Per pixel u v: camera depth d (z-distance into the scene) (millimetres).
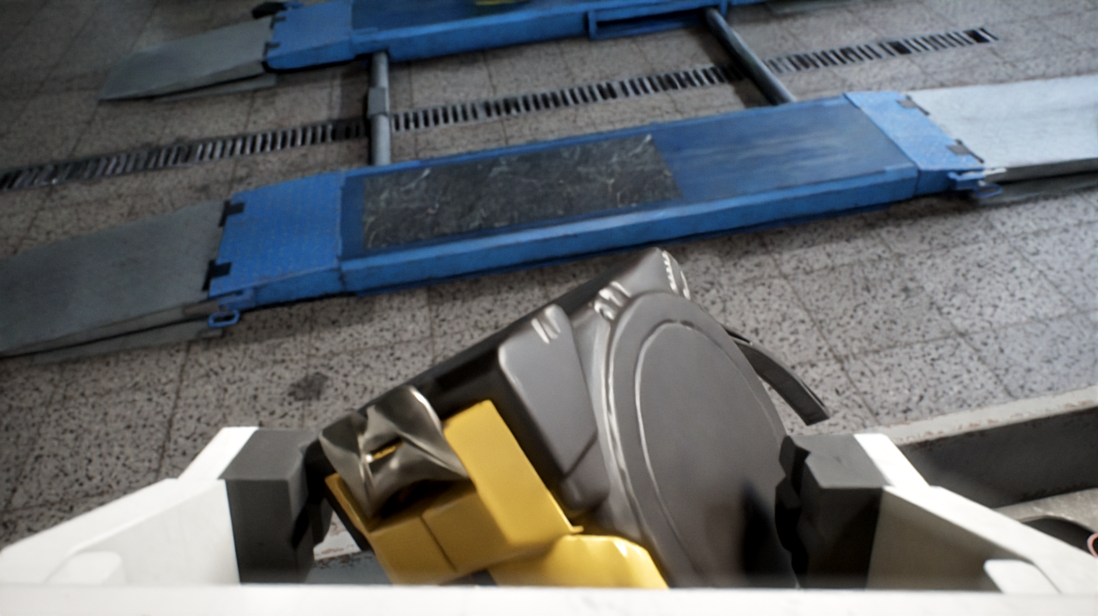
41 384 1853
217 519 101
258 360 1863
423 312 1951
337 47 2972
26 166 2661
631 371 107
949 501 97
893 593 69
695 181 2065
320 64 3120
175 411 1757
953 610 66
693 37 3063
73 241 2210
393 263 1927
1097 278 1872
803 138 2189
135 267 2052
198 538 99
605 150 2209
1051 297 1834
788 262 1997
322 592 68
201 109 2892
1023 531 90
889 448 110
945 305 1839
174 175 2544
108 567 82
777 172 2070
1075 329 1752
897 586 101
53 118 2923
